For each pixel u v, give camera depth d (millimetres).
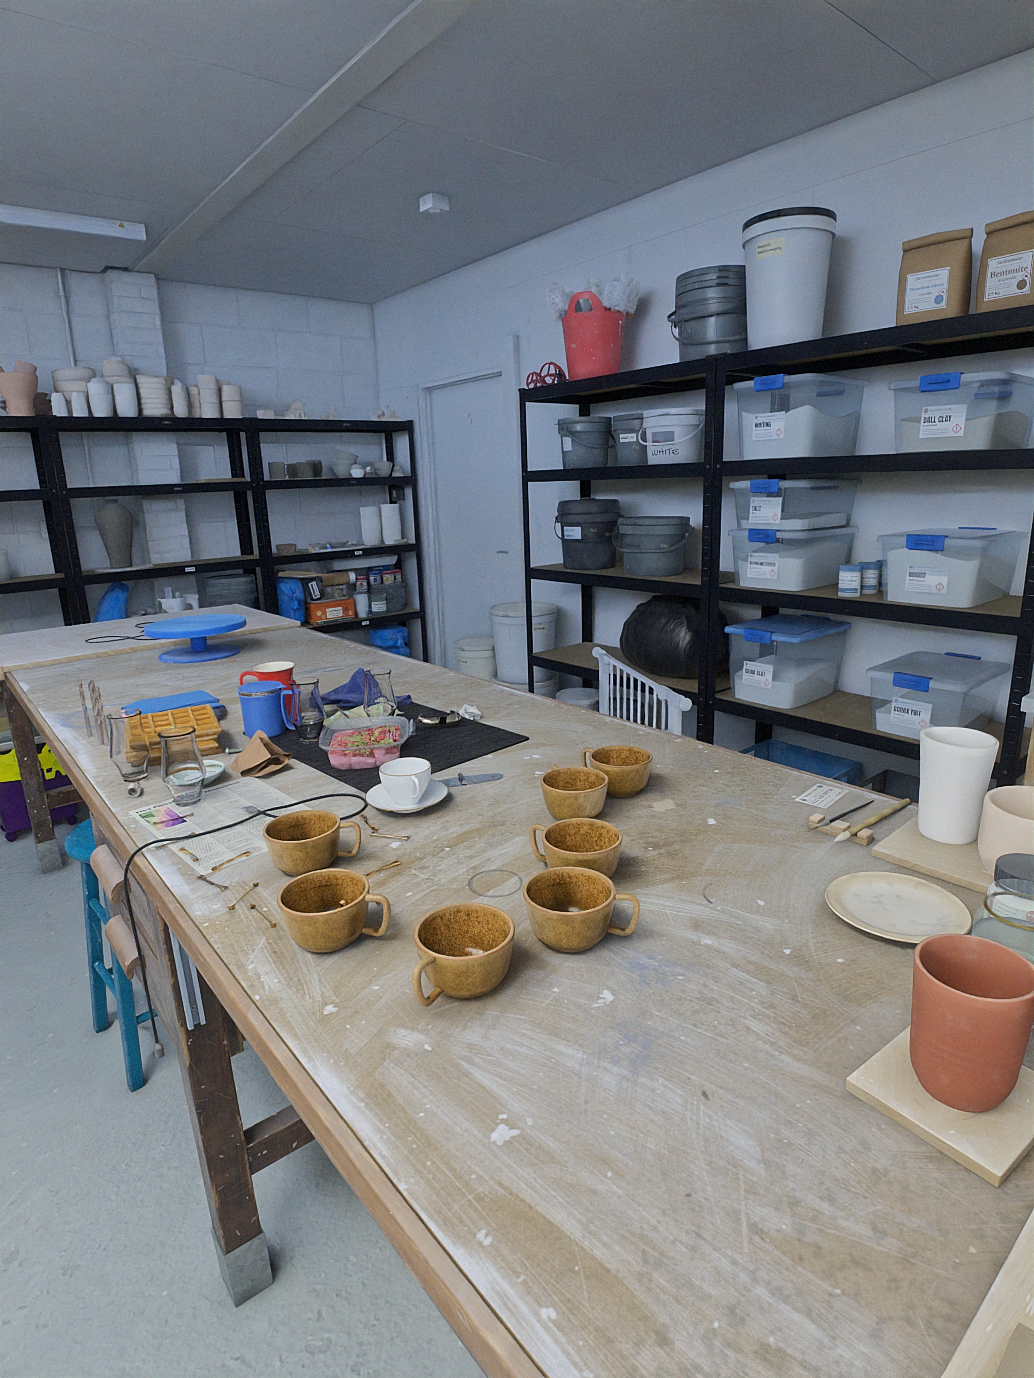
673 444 2910
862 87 2324
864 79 2275
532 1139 574
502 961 725
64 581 3770
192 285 4294
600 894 842
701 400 3200
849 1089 604
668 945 811
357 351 4998
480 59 2120
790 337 2449
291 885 849
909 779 2714
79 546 4179
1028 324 1887
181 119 2383
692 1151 558
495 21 1939
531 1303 455
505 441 4162
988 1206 501
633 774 1161
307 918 783
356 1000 741
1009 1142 536
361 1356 1230
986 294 2065
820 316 2462
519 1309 452
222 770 1308
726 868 966
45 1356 1231
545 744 1447
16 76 2066
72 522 3744
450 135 2595
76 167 2687
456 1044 677
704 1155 554
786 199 2744
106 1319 1292
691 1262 476
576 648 3820
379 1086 632
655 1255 482
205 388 4048
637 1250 485
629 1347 428
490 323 4137
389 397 5046
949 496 2521
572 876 860
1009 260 2003
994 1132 546
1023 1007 526
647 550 3086
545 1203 521
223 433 4558
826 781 1225
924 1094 584
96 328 4034
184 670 2161
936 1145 548
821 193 2643
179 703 1684
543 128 2567
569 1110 600
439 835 1087
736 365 2552
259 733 1426
